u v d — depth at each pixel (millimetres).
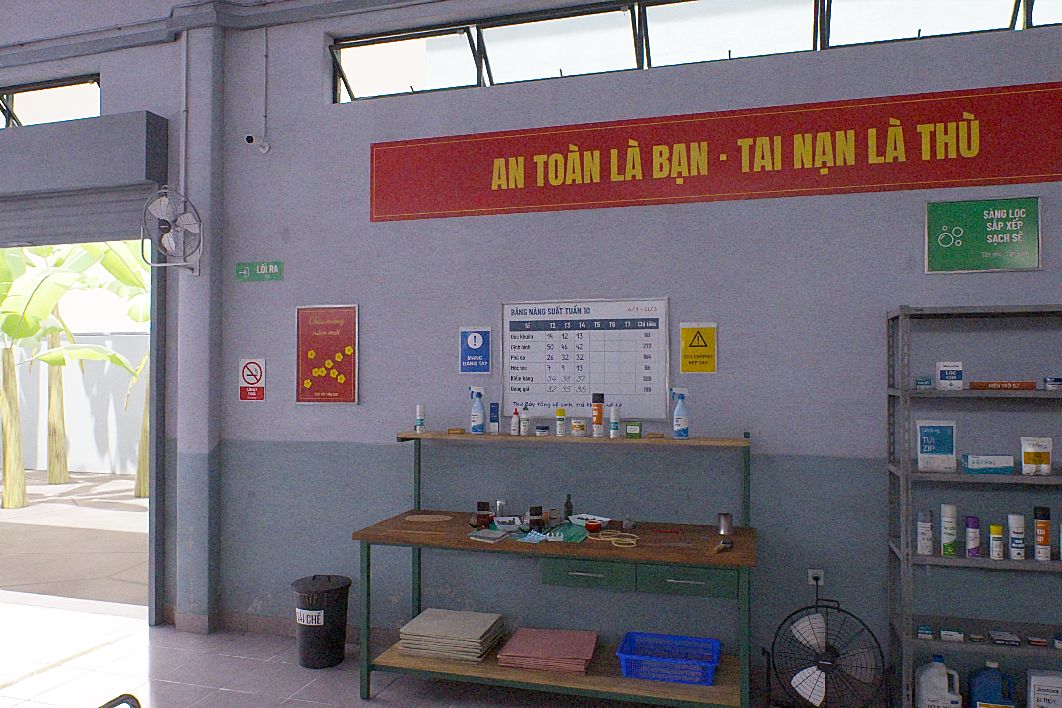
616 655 4118
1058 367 3750
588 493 4397
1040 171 3782
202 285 5020
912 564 3918
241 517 5044
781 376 4114
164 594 5205
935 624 3736
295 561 4924
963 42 3894
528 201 4525
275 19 4978
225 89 5141
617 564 3629
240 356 5068
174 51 5265
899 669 3925
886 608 3948
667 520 4269
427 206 4705
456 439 4629
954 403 3877
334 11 4856
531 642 4086
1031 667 3758
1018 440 3793
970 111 3875
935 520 3892
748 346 4165
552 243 4484
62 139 5271
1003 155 3830
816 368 4066
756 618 4127
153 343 5162
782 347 4116
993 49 3855
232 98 5124
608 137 4397
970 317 3851
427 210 4705
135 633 4973
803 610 4061
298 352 4938
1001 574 3803
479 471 4585
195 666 4419
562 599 4428
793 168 4111
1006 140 3827
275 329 4997
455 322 4645
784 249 4122
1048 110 3777
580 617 4397
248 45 5097
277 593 4957
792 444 4092
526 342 4510
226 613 5061
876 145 3997
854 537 3997
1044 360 3768
